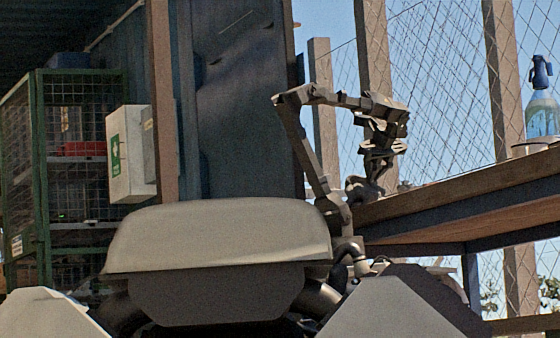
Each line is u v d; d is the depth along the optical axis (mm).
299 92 3429
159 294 1761
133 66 7583
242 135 6040
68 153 7644
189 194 6769
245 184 6054
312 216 1754
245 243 1749
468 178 3144
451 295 1746
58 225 7451
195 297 1761
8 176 8240
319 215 1754
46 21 8388
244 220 1753
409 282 1747
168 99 5123
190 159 6741
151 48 5154
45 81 7777
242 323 1823
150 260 1746
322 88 3467
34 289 1742
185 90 6792
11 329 1682
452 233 4132
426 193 3325
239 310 1759
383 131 3699
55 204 9296
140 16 7563
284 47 5535
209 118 6351
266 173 5834
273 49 5650
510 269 5594
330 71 7321
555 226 3987
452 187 3211
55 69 7528
